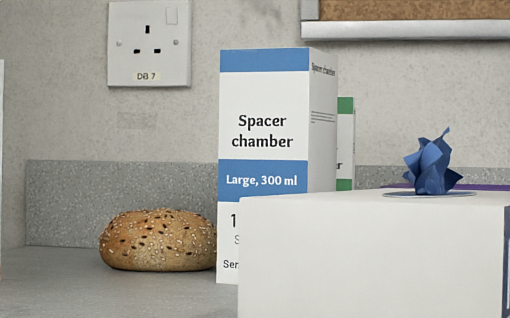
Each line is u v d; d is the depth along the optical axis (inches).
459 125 37.65
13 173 42.47
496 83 37.30
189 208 39.58
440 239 17.35
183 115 40.49
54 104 41.98
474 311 17.10
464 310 17.17
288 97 29.34
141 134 40.96
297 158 29.23
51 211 41.13
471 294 17.13
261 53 29.65
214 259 33.59
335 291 18.11
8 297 26.08
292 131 29.29
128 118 41.10
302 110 29.18
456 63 37.69
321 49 39.03
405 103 38.18
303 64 29.18
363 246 17.91
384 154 38.39
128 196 40.25
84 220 40.75
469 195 21.80
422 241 17.48
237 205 29.89
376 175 37.67
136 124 41.01
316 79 29.72
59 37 41.94
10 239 42.50
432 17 37.49
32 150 42.24
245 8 39.83
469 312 17.14
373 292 17.83
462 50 37.63
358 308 17.94
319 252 18.24
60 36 41.93
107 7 41.38
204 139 40.26
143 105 40.94
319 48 39.06
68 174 40.94
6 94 42.58
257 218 18.74
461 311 17.19
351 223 18.00
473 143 37.51
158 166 39.92
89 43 41.58
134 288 28.56
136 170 40.16
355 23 38.01
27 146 42.30
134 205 40.18
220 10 40.10
